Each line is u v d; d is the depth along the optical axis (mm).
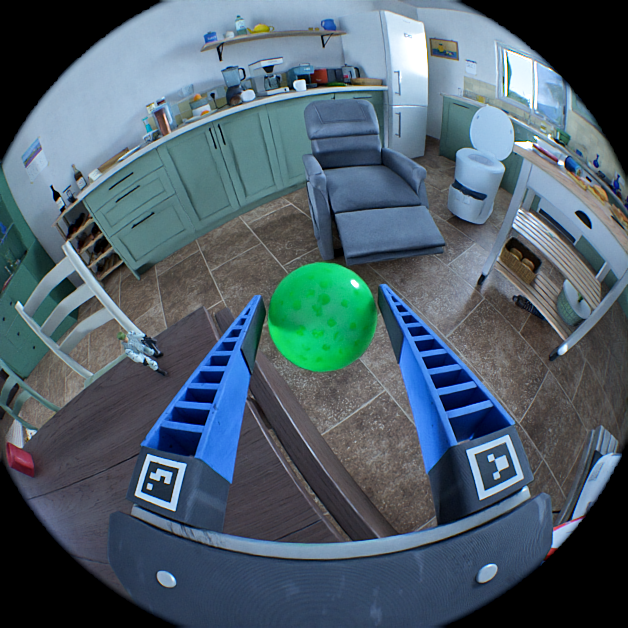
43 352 1343
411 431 869
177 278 1569
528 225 841
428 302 1207
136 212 1298
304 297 130
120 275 1755
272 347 1177
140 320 1399
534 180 568
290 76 1361
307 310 128
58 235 1245
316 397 1014
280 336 136
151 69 833
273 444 264
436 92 2032
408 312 113
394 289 1281
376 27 910
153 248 1572
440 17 769
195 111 1216
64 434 255
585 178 759
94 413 286
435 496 55
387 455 830
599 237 364
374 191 1083
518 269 986
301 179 1897
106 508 183
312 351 132
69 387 1142
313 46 1300
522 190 656
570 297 717
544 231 811
